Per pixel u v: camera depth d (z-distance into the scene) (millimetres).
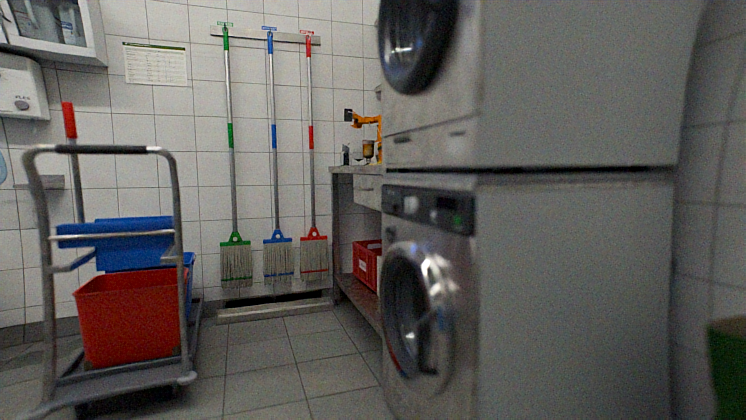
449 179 984
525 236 929
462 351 951
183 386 1650
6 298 2107
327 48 2473
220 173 2347
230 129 2290
